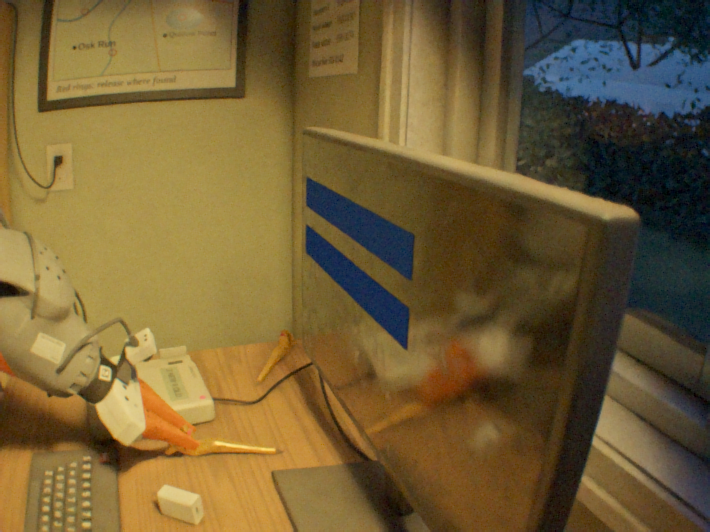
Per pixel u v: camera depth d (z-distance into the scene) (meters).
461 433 0.404
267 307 1.489
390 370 0.518
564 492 0.317
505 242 0.335
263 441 0.771
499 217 0.339
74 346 0.542
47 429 0.725
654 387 0.496
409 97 0.771
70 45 1.056
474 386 0.382
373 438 0.577
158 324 1.376
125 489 0.633
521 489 0.336
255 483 0.680
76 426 0.747
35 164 1.121
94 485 0.607
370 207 0.528
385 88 0.800
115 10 1.075
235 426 0.802
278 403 0.873
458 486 0.413
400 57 0.760
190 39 1.176
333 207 0.626
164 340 1.396
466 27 0.736
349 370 0.628
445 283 0.409
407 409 0.490
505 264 0.337
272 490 0.670
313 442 0.778
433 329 0.432
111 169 1.210
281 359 1.018
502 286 0.342
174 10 1.136
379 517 0.615
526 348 0.324
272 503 0.646
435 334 0.430
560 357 0.296
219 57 1.219
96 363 0.591
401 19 0.744
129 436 0.592
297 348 1.065
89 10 1.046
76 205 1.198
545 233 0.299
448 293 0.406
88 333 0.581
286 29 1.274
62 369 0.531
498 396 0.355
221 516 0.613
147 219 1.285
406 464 0.503
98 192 1.213
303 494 0.648
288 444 0.769
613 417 0.504
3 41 0.904
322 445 0.772
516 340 0.333
